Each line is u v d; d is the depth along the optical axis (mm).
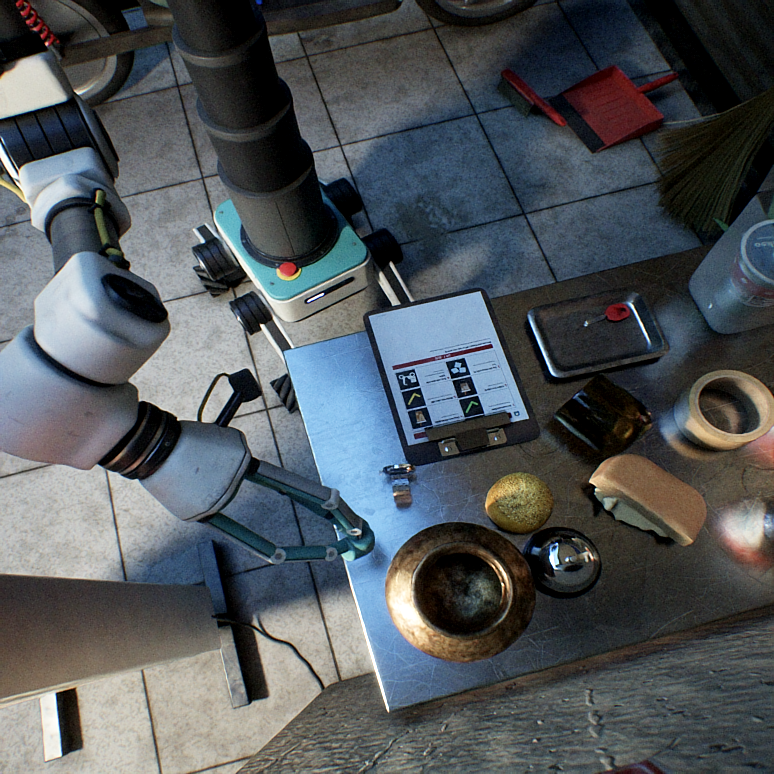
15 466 1636
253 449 1626
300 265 1339
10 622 599
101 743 1408
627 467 739
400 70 2040
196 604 1120
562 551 715
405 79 2026
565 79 2001
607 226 1810
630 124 1927
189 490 484
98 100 1950
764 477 783
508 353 850
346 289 1410
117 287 426
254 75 912
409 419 823
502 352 850
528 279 1762
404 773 505
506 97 1985
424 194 1873
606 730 471
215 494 486
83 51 1733
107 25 1733
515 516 747
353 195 1481
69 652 680
